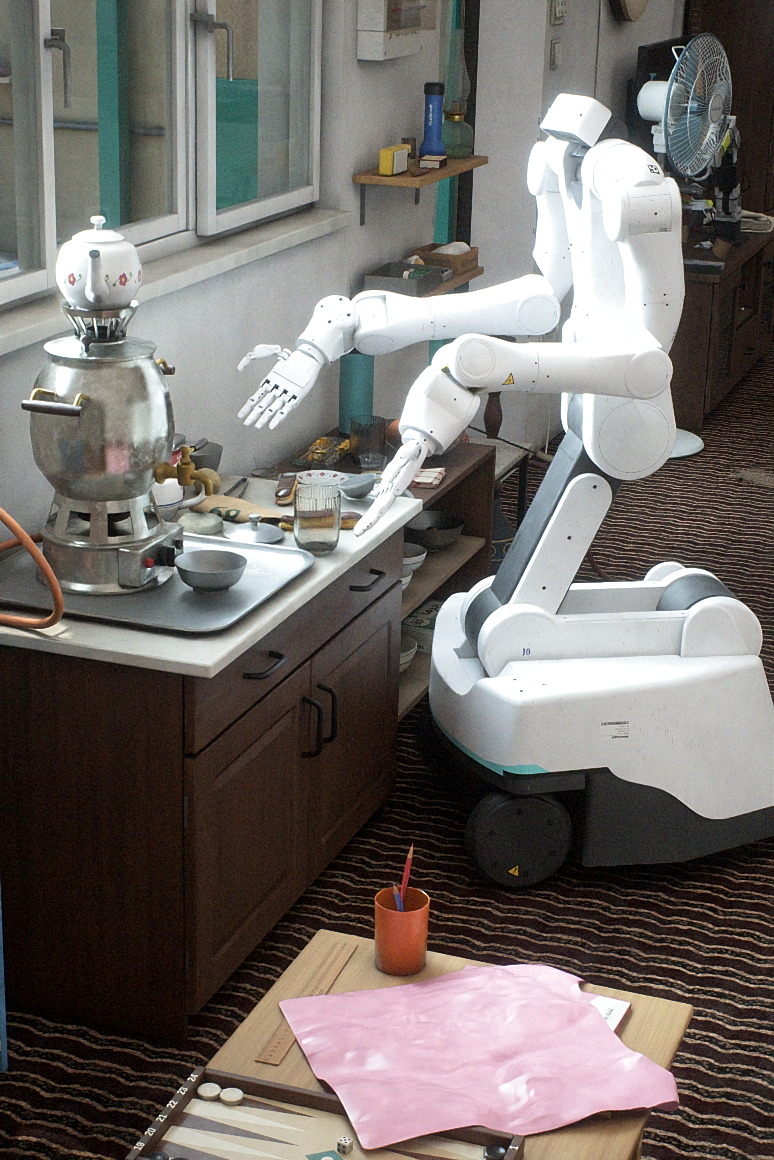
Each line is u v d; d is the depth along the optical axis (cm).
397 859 360.4
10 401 319.7
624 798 345.2
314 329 366.0
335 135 439.0
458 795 386.9
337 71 434.5
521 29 578.7
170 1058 296.8
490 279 604.2
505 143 590.2
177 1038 301.0
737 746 352.8
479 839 344.4
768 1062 300.1
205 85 381.8
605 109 326.5
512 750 338.2
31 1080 290.3
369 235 463.3
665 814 347.3
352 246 453.9
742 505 580.8
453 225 660.7
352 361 436.8
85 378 294.9
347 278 453.7
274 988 258.4
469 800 364.9
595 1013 251.7
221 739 293.4
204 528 333.6
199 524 333.6
